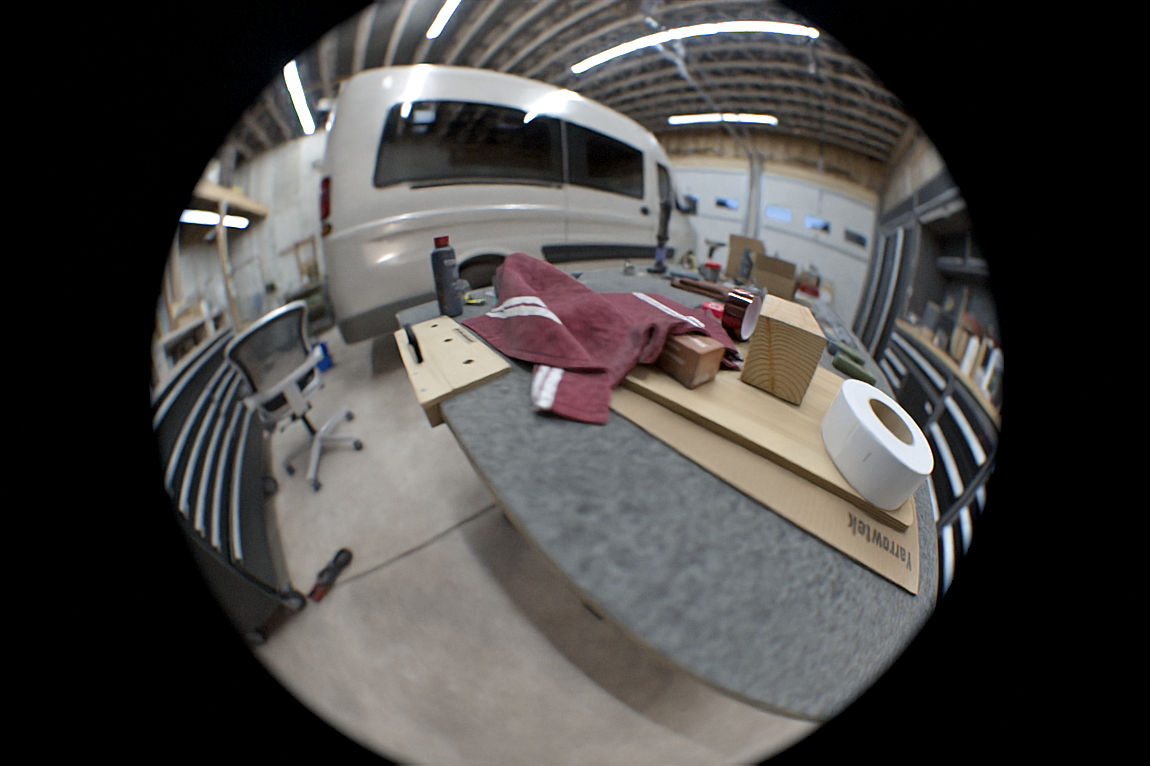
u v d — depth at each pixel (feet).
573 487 0.571
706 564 0.384
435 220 4.287
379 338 8.085
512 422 0.762
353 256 3.393
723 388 0.837
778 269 2.775
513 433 0.722
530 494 0.550
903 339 2.624
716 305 1.845
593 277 2.878
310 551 1.633
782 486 0.500
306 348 2.557
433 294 5.074
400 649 1.121
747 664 0.169
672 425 0.739
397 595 1.702
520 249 6.104
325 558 1.679
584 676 1.249
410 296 4.766
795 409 0.718
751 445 0.619
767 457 0.587
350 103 1.399
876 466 0.320
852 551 0.264
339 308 3.707
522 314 1.031
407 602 1.670
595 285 2.390
